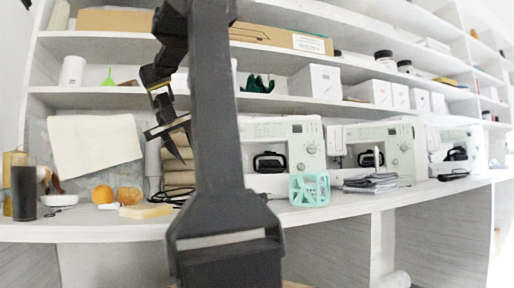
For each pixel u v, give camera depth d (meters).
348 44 1.553
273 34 1.141
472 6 2.060
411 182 0.961
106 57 1.045
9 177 0.471
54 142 0.727
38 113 0.849
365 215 0.728
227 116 0.241
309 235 1.014
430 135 1.272
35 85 0.806
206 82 0.240
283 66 1.297
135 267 1.098
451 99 1.931
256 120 0.908
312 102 1.157
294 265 1.120
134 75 1.163
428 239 1.397
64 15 0.853
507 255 1.491
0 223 0.394
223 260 0.194
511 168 1.387
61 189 0.742
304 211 0.626
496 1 2.082
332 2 1.618
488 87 2.039
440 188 0.844
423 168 1.189
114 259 1.068
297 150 0.862
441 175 1.008
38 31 0.769
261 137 0.884
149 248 1.133
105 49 0.968
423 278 1.392
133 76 1.161
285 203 0.768
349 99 1.271
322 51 1.232
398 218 1.639
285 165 0.970
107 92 0.860
